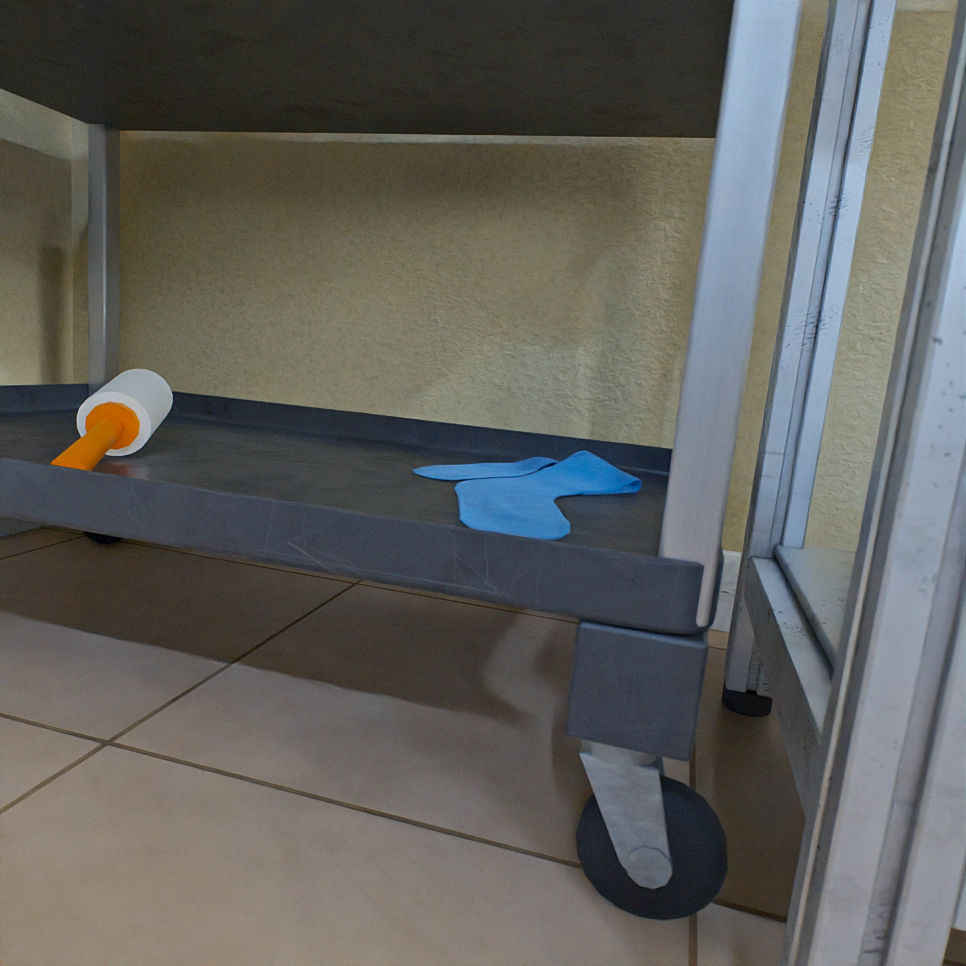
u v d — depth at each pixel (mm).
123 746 482
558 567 328
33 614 678
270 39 549
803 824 462
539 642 717
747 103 284
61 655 602
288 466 619
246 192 879
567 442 769
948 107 232
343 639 683
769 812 472
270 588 802
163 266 923
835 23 512
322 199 854
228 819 419
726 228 293
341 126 758
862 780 242
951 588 234
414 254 835
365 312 860
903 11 677
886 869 252
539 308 806
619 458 757
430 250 829
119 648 624
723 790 492
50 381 951
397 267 842
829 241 539
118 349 899
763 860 424
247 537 369
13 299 884
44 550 863
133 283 939
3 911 342
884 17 504
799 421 562
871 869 246
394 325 853
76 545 892
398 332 853
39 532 931
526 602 334
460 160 805
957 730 233
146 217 920
